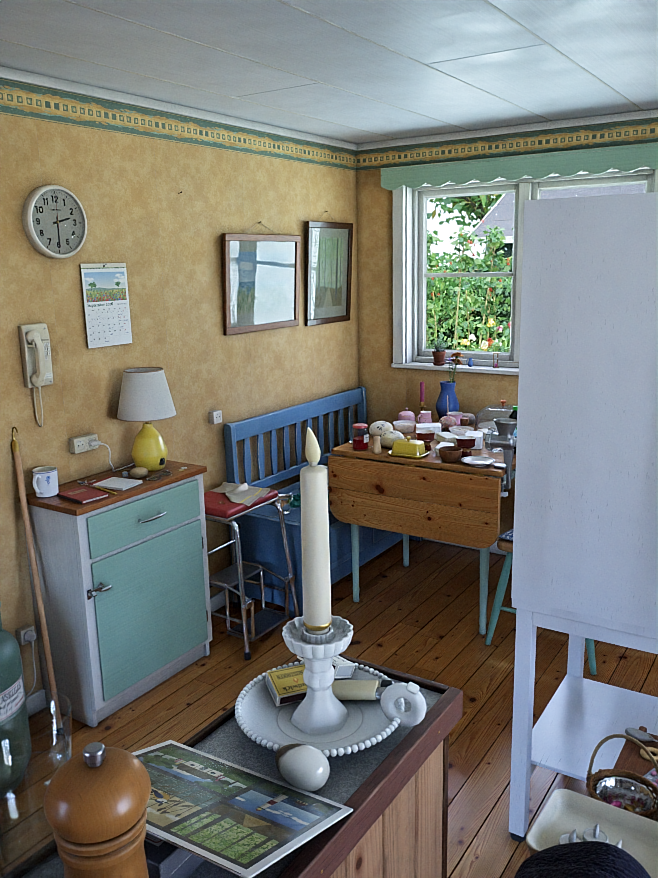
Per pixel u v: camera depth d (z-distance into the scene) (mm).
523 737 2040
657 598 1761
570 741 2165
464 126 3687
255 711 797
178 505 2876
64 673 2710
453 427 3671
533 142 3664
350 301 4250
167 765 695
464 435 3587
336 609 3552
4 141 2457
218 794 649
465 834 2145
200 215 3232
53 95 2587
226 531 3593
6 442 2575
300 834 597
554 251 1734
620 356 1703
